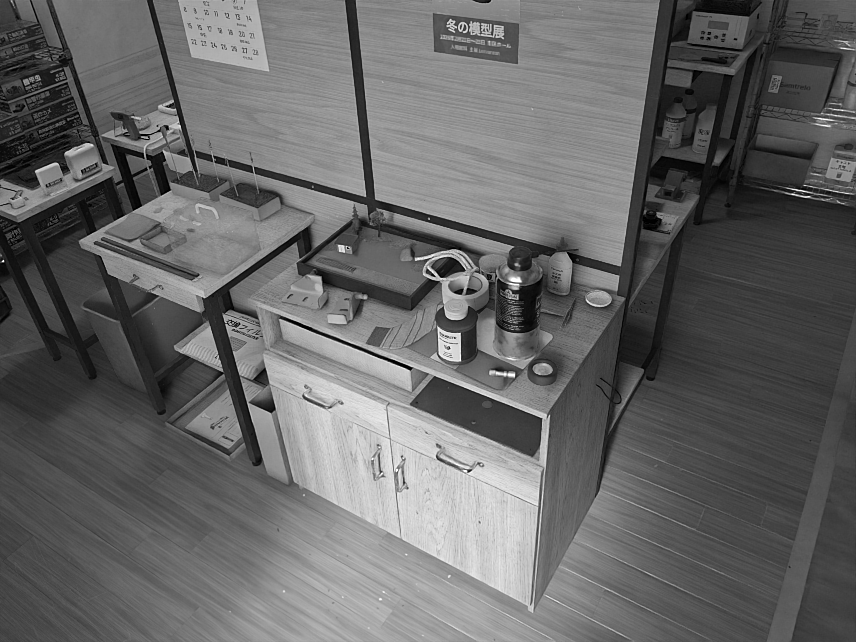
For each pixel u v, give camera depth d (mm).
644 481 2172
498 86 1563
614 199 1558
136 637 1855
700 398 2439
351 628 1845
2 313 2989
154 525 2133
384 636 1824
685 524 2044
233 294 2631
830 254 3089
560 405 1453
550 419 1419
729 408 2396
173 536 2099
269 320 1820
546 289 1713
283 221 2101
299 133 1983
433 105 1685
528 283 1396
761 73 3054
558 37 1430
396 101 1738
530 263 1401
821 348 2611
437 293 1722
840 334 2667
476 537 1770
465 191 1773
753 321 2753
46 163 2473
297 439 2007
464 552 1841
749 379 2501
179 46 2058
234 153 2185
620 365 2297
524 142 1604
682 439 2298
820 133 3320
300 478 2132
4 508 2213
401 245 1856
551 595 1890
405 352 1554
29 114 3143
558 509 1737
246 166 2183
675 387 2488
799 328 2707
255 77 1958
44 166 2454
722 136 3571
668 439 2301
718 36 3030
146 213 2182
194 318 2643
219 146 2206
